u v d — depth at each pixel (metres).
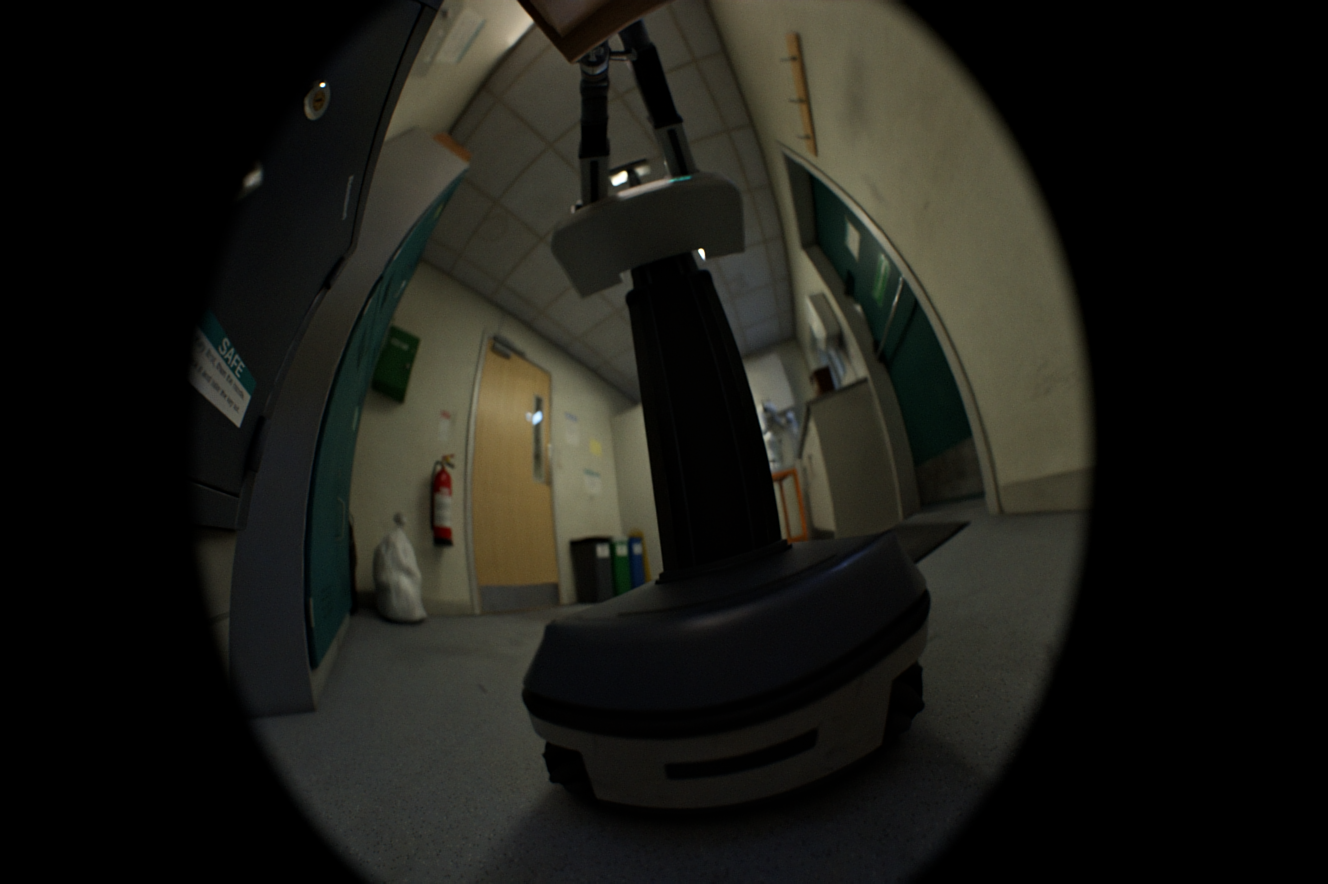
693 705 0.149
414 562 0.910
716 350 0.612
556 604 2.148
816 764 0.081
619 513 3.435
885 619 0.110
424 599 1.068
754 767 0.104
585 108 0.281
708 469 0.554
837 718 0.094
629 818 0.119
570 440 2.946
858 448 1.263
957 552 0.222
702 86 0.663
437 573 1.246
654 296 0.705
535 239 1.765
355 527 0.708
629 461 3.532
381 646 0.358
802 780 0.079
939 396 0.532
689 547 0.527
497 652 0.764
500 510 1.930
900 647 0.088
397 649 0.409
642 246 0.682
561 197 1.474
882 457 1.135
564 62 0.440
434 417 1.504
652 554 3.124
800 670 0.132
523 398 2.442
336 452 0.293
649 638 0.206
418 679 0.318
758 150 1.091
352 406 0.418
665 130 0.393
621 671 0.189
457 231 1.325
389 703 0.164
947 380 0.439
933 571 0.275
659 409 0.617
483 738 0.228
